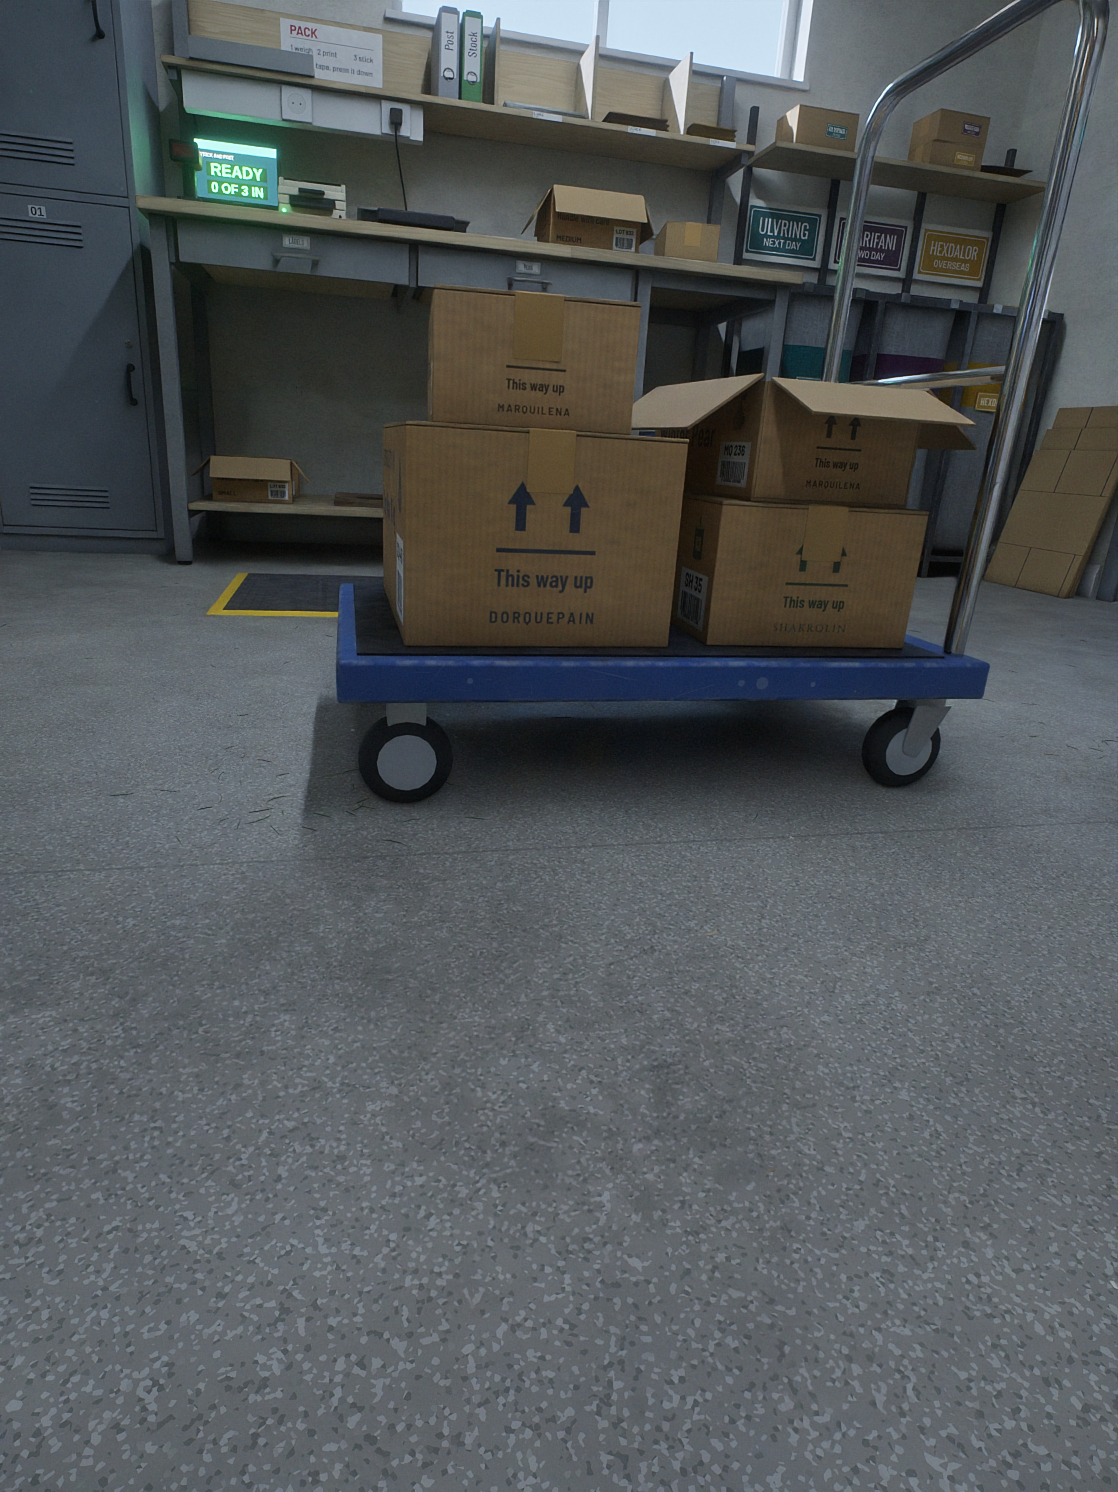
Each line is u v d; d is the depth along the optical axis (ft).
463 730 3.856
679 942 2.279
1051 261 2.913
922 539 3.244
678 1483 1.078
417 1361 1.202
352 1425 1.119
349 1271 1.325
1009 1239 1.452
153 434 8.125
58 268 7.549
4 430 7.848
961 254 10.721
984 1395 1.203
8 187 7.291
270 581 7.280
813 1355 1.243
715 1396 1.181
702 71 9.465
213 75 7.906
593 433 2.832
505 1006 1.975
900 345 9.588
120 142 7.361
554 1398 1.166
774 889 2.594
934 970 2.224
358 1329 1.240
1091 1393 1.215
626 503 2.934
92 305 7.691
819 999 2.073
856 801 3.318
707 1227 1.440
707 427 3.452
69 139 7.275
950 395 10.093
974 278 10.855
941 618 7.617
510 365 2.803
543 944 2.231
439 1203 1.453
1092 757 4.026
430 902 2.401
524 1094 1.710
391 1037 1.849
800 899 2.544
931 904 2.562
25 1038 1.779
